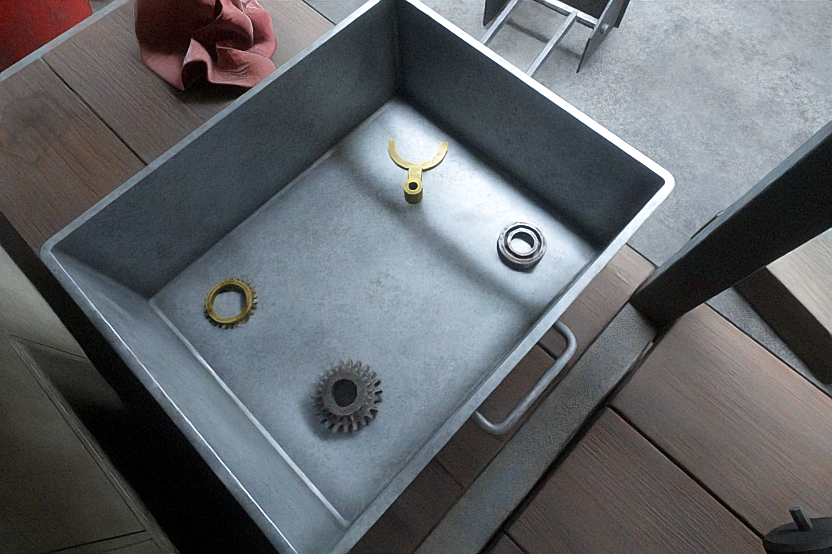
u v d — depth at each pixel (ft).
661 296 1.597
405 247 1.760
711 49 2.630
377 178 1.867
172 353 1.448
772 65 2.582
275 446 1.519
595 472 1.488
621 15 2.604
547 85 2.565
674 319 1.638
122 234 1.438
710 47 2.635
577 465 1.497
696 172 2.355
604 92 2.540
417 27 1.647
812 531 1.155
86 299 1.235
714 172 2.353
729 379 1.581
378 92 1.904
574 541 1.422
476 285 1.702
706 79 2.557
